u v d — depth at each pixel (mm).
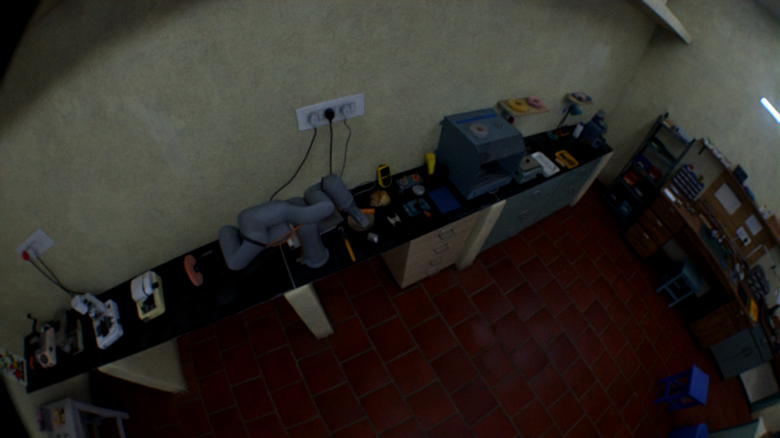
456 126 1425
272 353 1683
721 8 908
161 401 1268
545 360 1843
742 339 1376
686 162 2022
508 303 2103
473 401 1648
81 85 386
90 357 713
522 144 1501
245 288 1136
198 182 972
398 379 1702
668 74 1827
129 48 447
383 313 1965
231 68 735
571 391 1699
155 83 592
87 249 741
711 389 1568
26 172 329
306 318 1454
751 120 1160
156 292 952
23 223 383
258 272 1191
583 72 1760
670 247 2475
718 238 1772
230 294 1107
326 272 1240
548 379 1755
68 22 212
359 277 2108
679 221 1921
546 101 1833
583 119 2378
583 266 2379
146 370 1050
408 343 1856
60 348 640
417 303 2038
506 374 1772
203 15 541
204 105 769
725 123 1452
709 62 1345
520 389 1709
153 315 915
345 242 1340
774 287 1179
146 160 748
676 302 2072
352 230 1386
